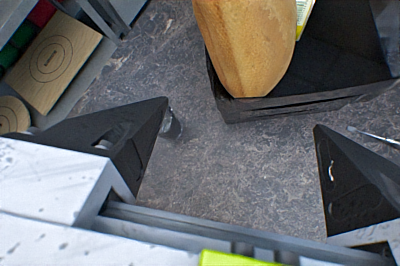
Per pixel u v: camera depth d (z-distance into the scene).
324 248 0.061
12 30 0.616
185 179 0.426
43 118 0.979
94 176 0.053
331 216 0.085
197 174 0.423
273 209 0.378
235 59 0.177
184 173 0.429
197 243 0.054
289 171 0.386
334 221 0.083
